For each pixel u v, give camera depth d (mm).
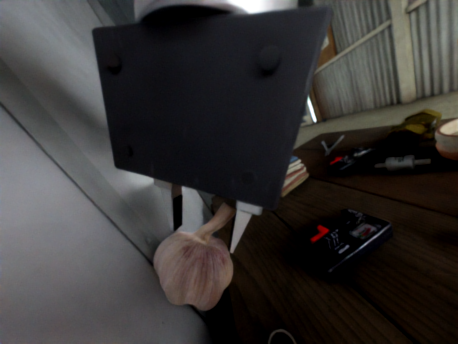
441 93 1814
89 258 134
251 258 268
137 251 190
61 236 124
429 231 175
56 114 189
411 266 157
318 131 2988
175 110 57
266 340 163
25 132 142
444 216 180
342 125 2593
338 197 292
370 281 162
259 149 51
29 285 94
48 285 102
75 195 154
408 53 1829
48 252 111
